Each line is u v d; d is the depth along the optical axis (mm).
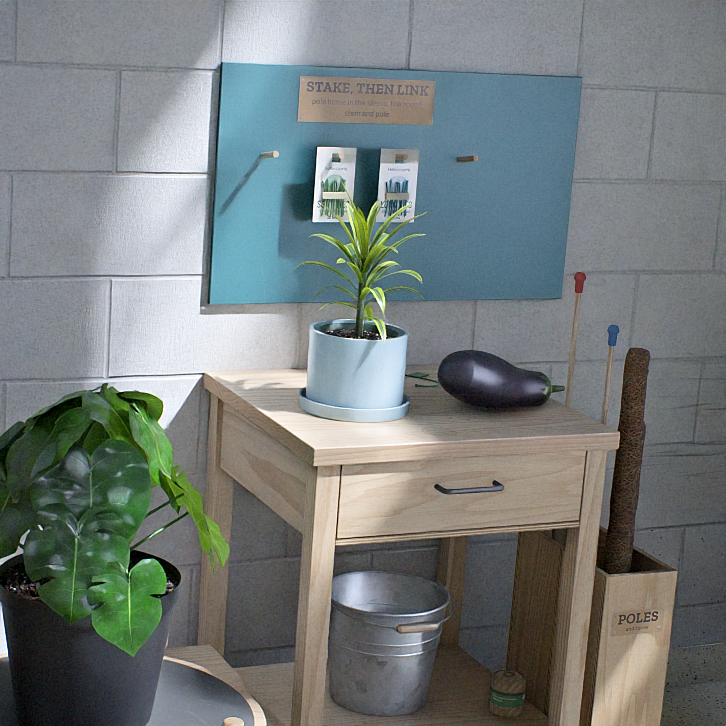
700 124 4072
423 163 3795
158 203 3592
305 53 3646
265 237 3687
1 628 3663
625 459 3569
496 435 3381
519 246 3936
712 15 4019
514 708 3680
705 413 4264
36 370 3568
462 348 3953
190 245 3640
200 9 3536
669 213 4093
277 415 3411
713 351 4232
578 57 3905
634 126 4002
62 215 3518
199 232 3642
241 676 3804
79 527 2828
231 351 3730
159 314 3647
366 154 3737
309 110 3661
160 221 3602
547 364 4052
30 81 3432
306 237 3725
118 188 3551
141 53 3508
